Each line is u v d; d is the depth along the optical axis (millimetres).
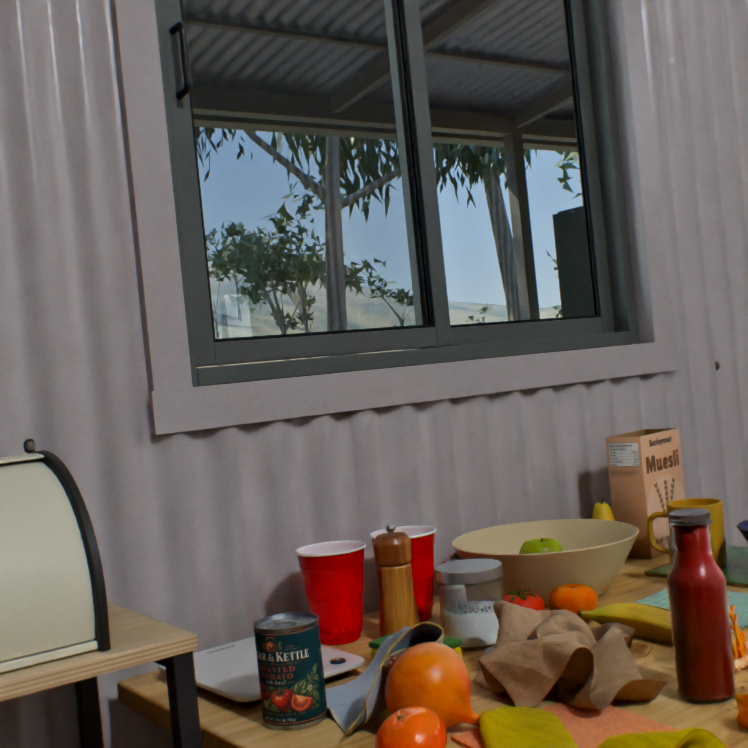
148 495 1316
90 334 1279
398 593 1280
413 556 1360
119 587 1280
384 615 1286
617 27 1904
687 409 1945
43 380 1235
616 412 1847
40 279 1236
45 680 897
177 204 1381
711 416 1989
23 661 912
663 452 1683
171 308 1328
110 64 1319
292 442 1443
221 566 1368
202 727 1044
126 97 1308
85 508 972
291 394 1426
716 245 2032
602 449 1812
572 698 987
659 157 1943
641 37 1918
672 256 1944
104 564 1277
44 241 1239
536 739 884
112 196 1303
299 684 1003
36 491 979
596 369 1793
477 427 1634
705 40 2041
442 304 1654
